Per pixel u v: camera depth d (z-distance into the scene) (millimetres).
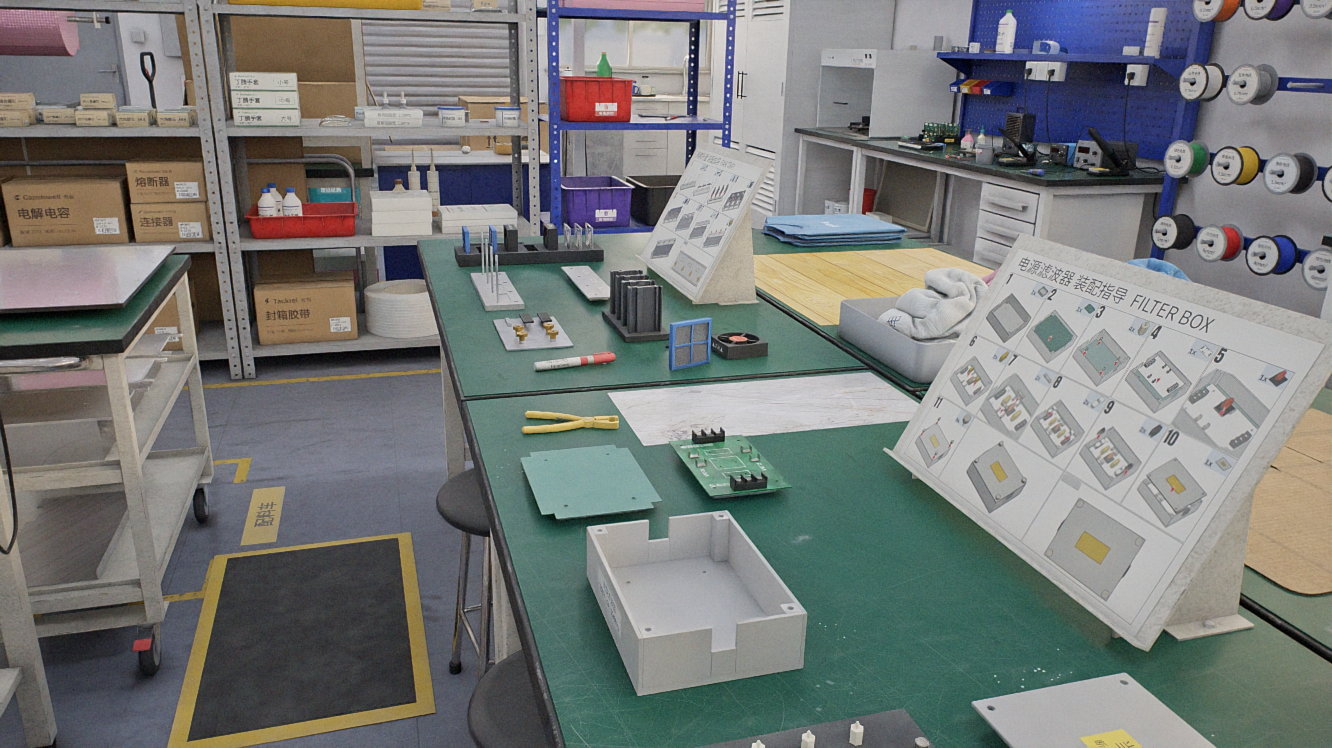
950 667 848
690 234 2164
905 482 1213
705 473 1188
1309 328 837
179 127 3538
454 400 2734
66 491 2429
